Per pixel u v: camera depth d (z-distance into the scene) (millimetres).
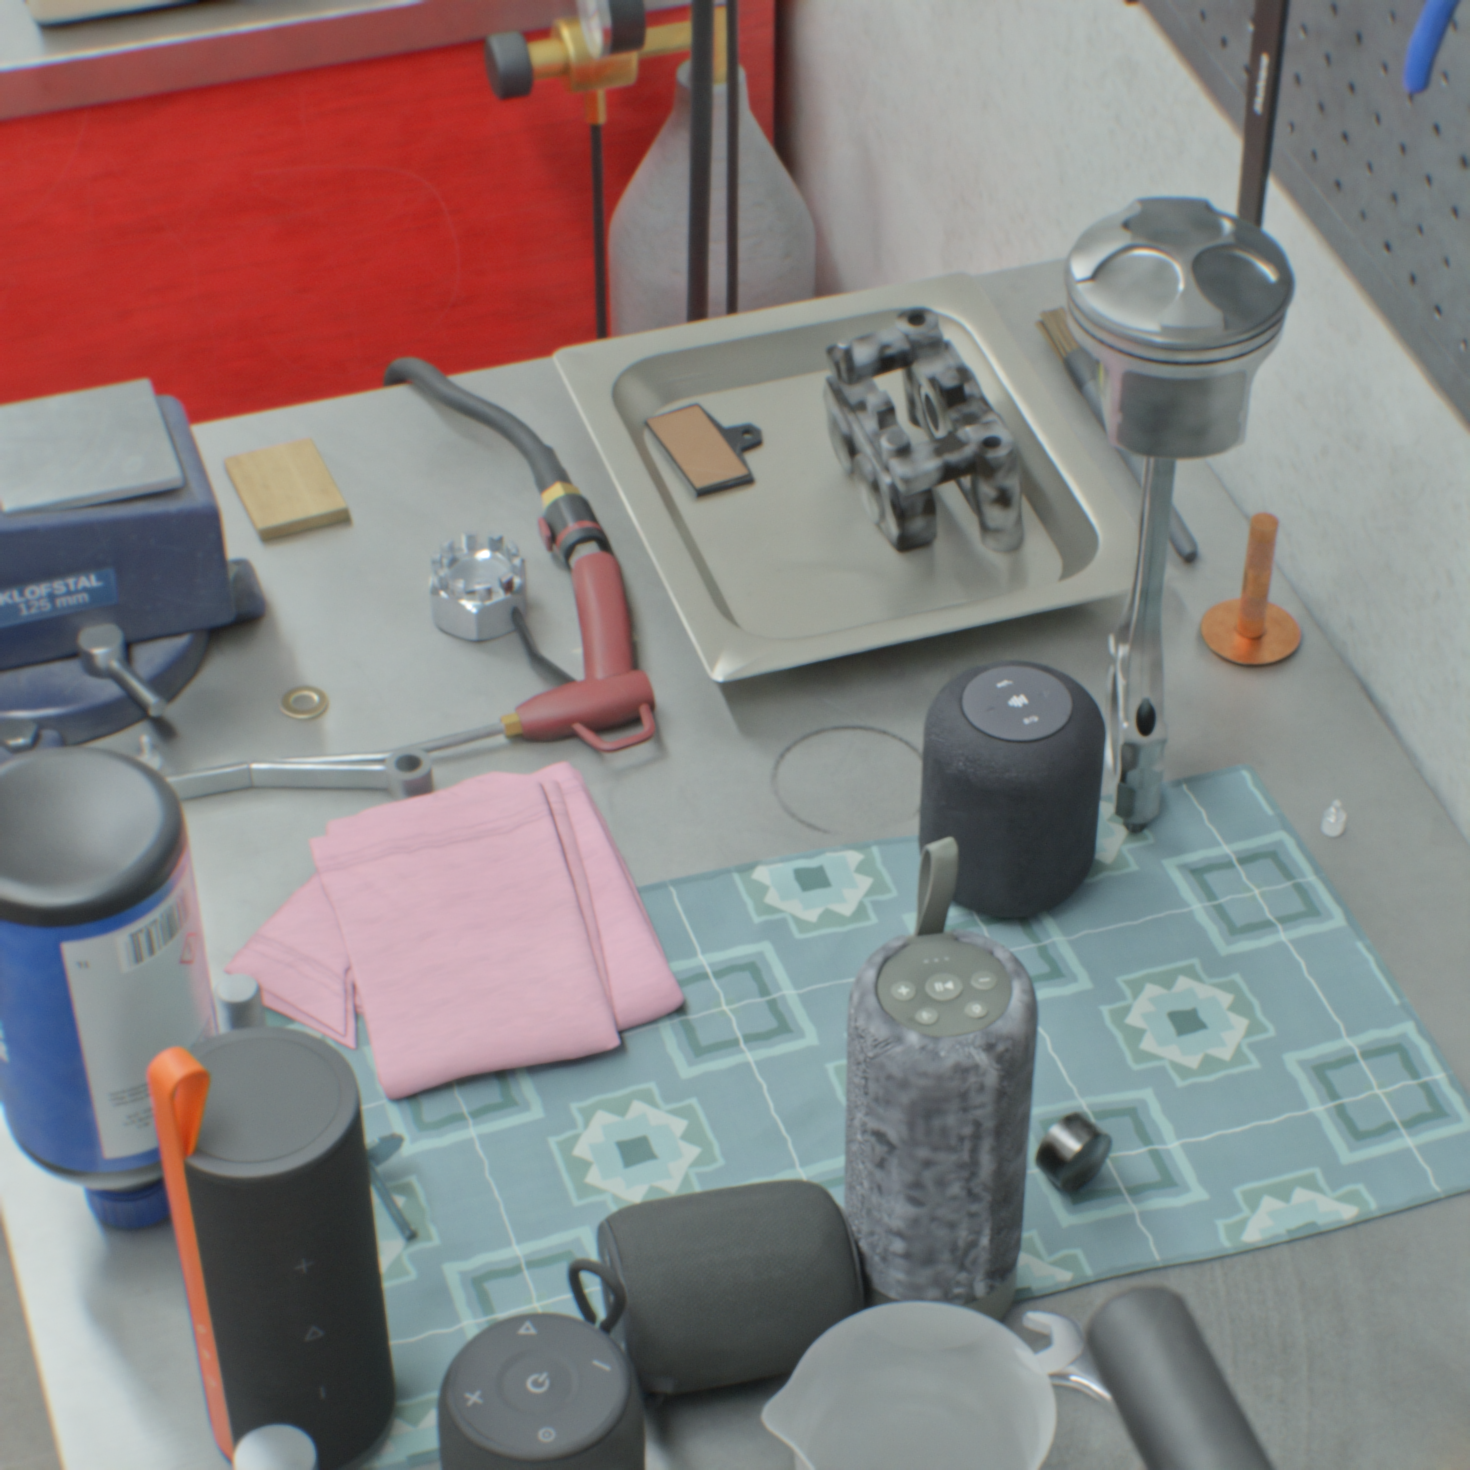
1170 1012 1561
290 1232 1252
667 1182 1483
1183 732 1695
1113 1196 1484
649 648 1728
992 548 1781
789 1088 1523
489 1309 1433
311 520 1782
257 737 1675
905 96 2200
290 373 2422
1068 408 1875
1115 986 1572
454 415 1856
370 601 1747
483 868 1579
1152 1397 647
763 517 1796
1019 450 1822
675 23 2336
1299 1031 1555
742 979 1569
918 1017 1300
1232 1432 640
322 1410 1329
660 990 1541
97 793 1330
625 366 1844
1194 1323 662
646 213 2285
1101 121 1895
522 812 1603
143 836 1313
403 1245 1455
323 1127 1244
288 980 1548
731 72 2098
